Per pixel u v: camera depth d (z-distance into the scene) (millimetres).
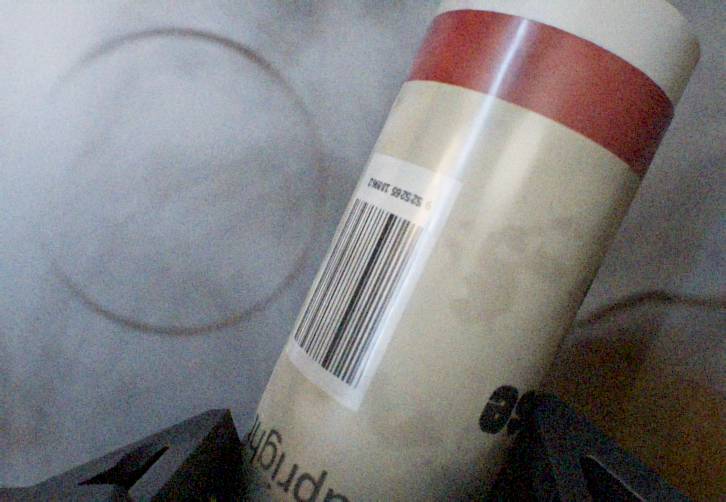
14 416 164
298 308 158
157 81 155
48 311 161
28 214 159
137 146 157
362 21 151
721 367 154
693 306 153
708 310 153
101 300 160
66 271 160
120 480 102
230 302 159
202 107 155
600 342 155
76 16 154
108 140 157
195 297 159
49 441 164
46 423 164
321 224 156
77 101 156
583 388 156
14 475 165
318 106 154
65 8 154
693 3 147
